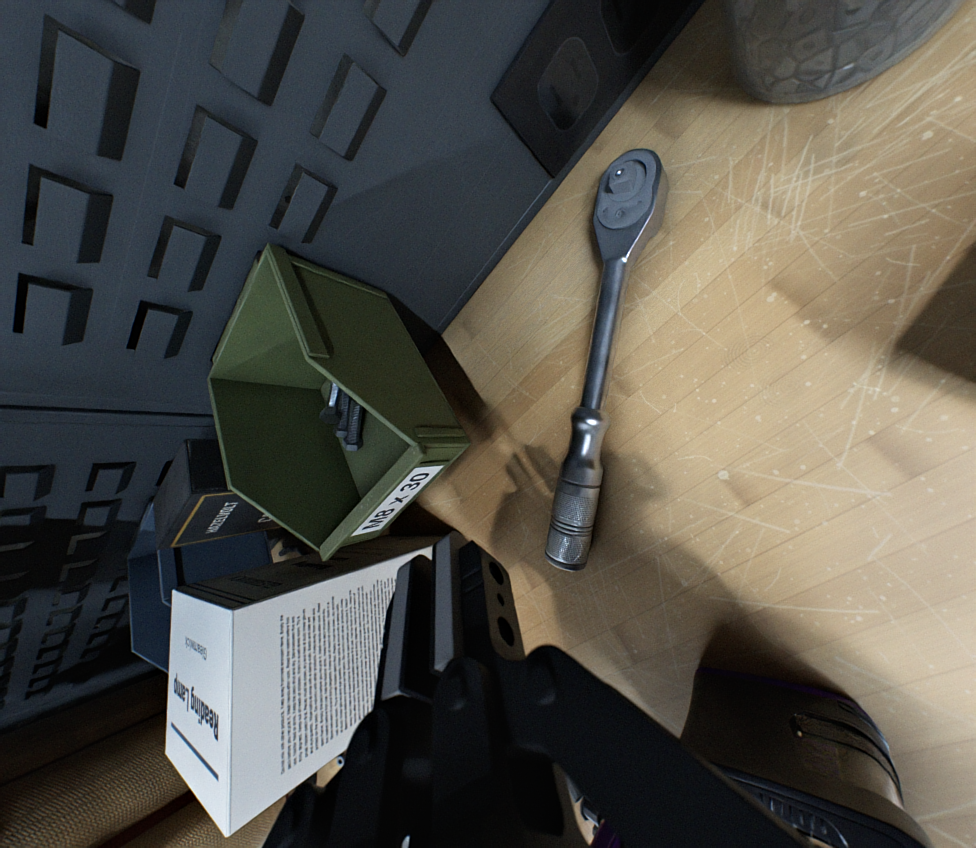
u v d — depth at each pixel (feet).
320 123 0.752
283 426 0.794
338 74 0.707
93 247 0.525
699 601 0.629
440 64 0.566
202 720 0.571
